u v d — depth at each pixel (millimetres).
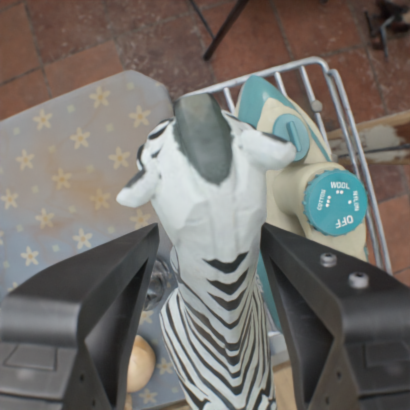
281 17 1176
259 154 100
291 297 115
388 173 1238
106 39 1179
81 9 1165
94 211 357
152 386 379
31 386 61
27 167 352
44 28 1170
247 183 102
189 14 1174
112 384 97
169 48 1185
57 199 356
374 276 81
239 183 101
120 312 112
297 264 98
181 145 103
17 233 359
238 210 103
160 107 347
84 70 1189
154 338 372
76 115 347
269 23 1178
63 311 70
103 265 94
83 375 72
